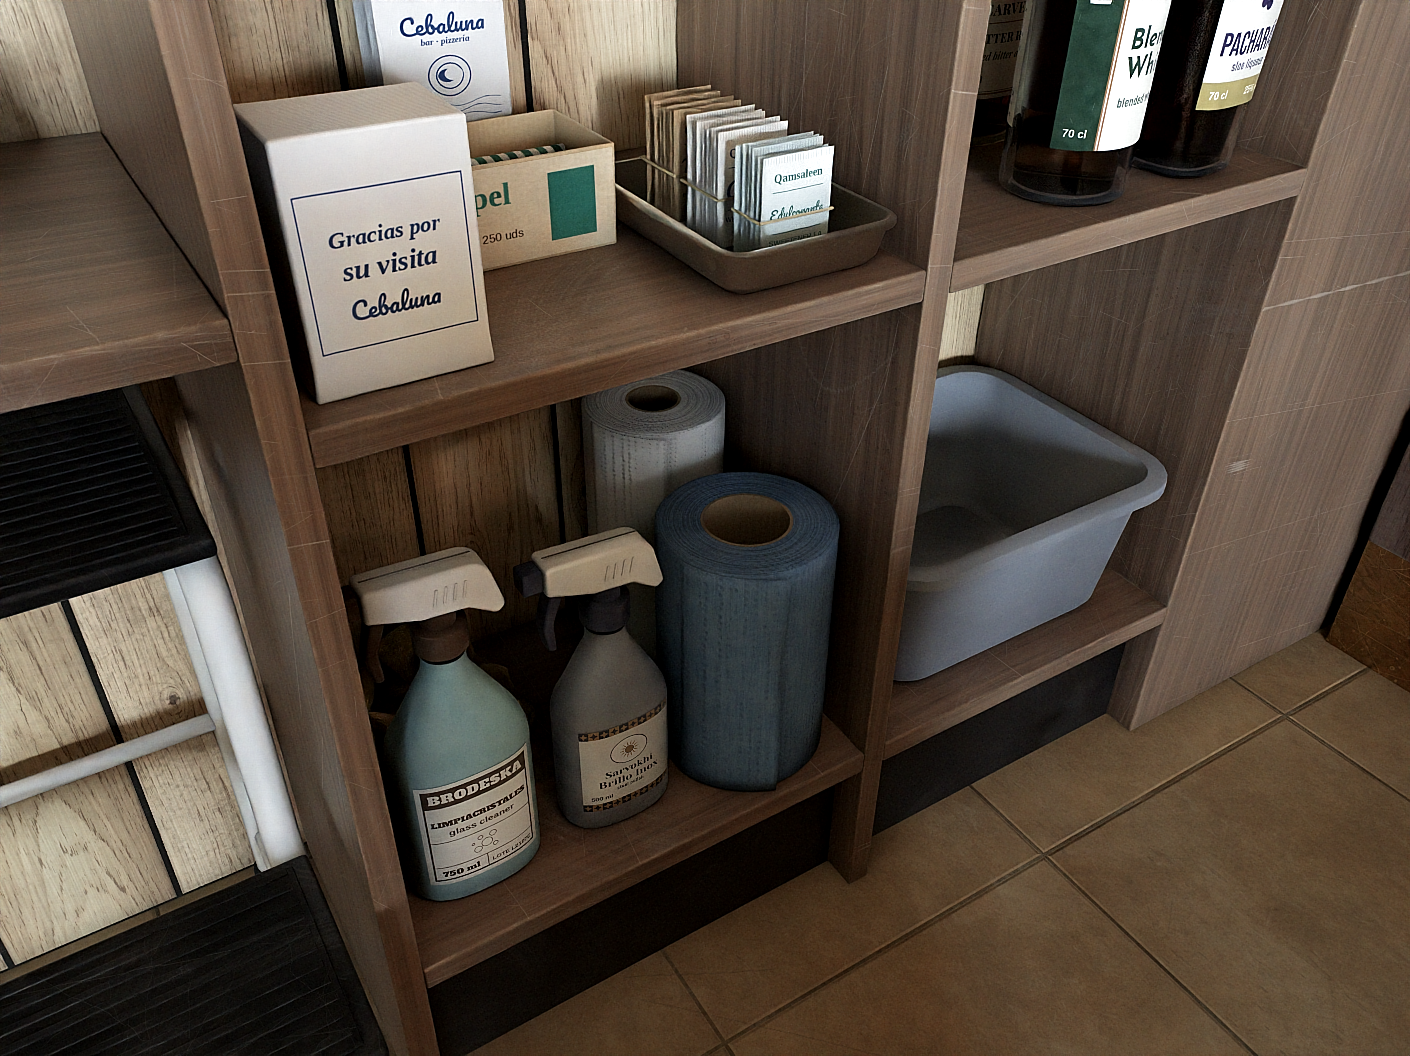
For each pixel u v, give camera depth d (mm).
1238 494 1023
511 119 707
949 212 660
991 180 803
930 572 867
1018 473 1123
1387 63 816
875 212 676
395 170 500
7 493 615
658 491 876
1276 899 995
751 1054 874
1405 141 879
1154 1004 913
